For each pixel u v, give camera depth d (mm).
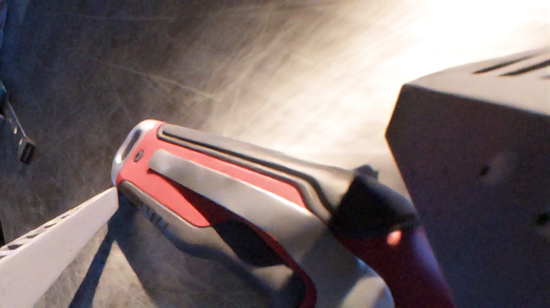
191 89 80
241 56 68
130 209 101
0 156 291
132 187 82
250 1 66
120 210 107
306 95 55
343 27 51
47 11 189
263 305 60
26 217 206
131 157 83
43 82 188
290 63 58
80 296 130
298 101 57
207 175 57
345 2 51
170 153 68
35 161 195
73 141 145
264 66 63
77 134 141
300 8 57
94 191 124
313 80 55
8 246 80
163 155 70
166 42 90
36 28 207
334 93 52
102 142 120
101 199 86
